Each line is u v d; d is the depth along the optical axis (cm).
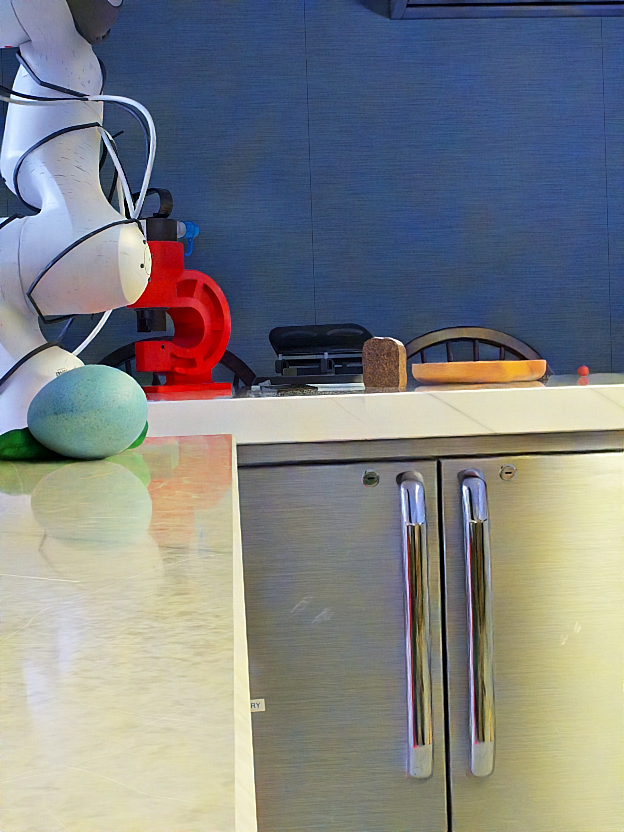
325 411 203.7
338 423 203.9
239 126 406.3
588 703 211.1
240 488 206.4
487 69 410.2
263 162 407.2
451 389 211.7
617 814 212.1
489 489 208.8
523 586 209.7
